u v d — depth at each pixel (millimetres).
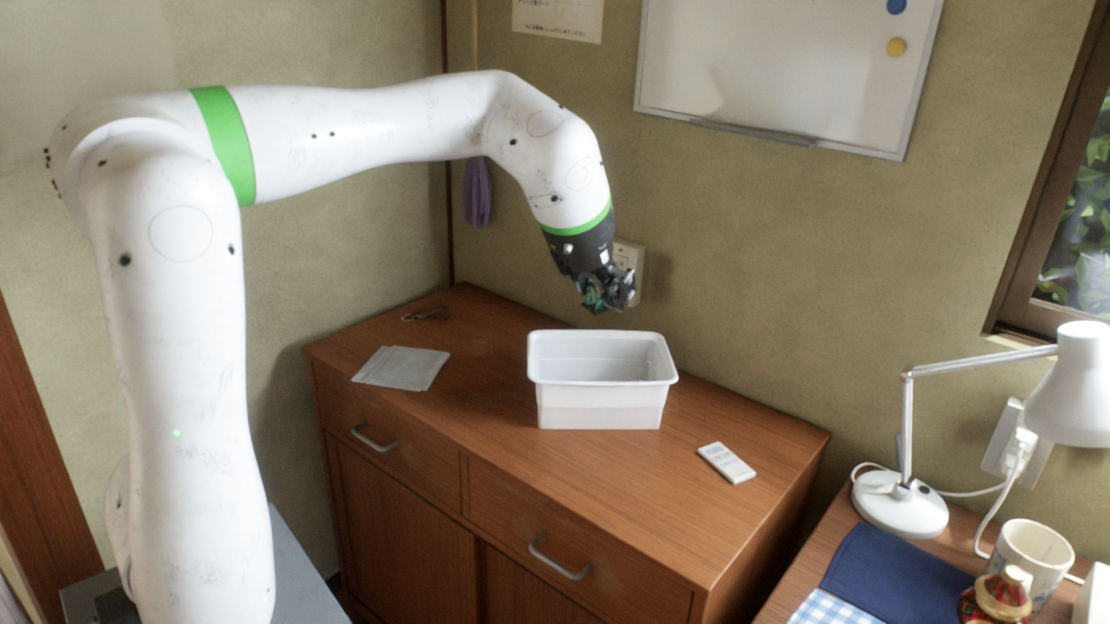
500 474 1031
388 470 1267
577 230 859
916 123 918
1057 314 943
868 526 974
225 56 1078
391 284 1515
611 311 1376
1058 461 946
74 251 996
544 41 1255
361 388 1211
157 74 1008
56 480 1075
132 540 596
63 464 1077
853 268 1040
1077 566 922
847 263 1043
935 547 945
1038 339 959
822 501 1215
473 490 1107
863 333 1065
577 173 786
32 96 894
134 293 494
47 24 881
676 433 1122
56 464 1068
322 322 1399
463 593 1270
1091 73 830
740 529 933
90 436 1099
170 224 481
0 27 843
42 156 926
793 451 1094
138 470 569
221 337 542
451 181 1544
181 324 513
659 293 1287
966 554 935
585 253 900
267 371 1332
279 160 680
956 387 1002
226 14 1058
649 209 1237
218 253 516
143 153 487
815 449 1101
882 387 1074
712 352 1256
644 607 936
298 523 1522
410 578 1391
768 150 1061
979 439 1006
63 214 969
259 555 643
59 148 562
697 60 1073
